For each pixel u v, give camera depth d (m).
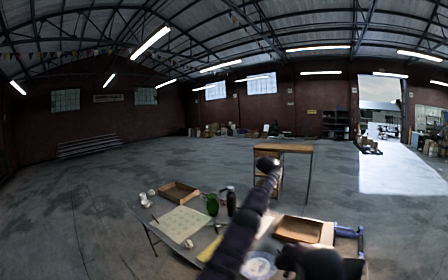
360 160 4.125
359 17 3.699
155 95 12.795
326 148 6.211
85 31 4.166
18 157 3.326
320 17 4.758
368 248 1.068
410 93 4.609
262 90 10.819
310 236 0.838
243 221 0.396
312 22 5.254
